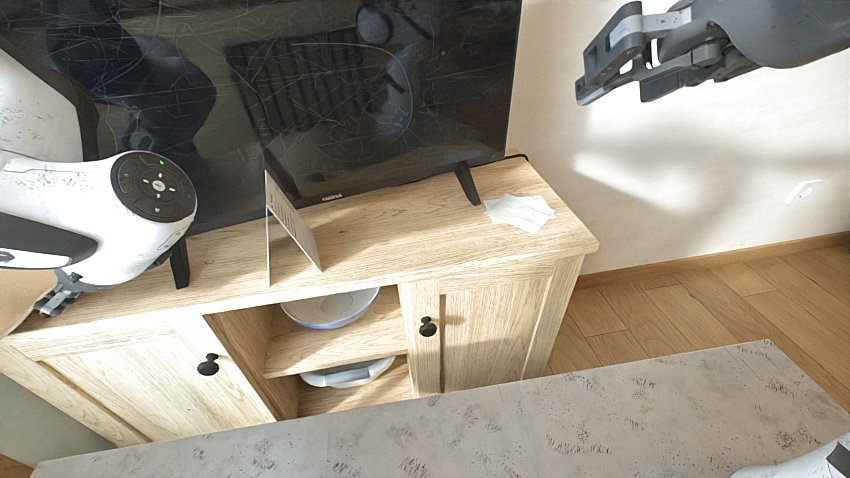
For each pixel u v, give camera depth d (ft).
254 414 2.505
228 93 1.570
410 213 2.232
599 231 3.798
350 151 1.949
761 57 0.566
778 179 3.788
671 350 3.669
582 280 4.230
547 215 2.155
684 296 4.212
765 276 4.408
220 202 1.846
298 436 1.583
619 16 0.644
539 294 2.255
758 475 1.290
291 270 1.870
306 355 2.501
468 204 2.285
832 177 3.927
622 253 4.110
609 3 2.377
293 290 1.760
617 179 3.378
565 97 2.750
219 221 1.906
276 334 2.648
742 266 4.555
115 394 2.122
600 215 3.646
